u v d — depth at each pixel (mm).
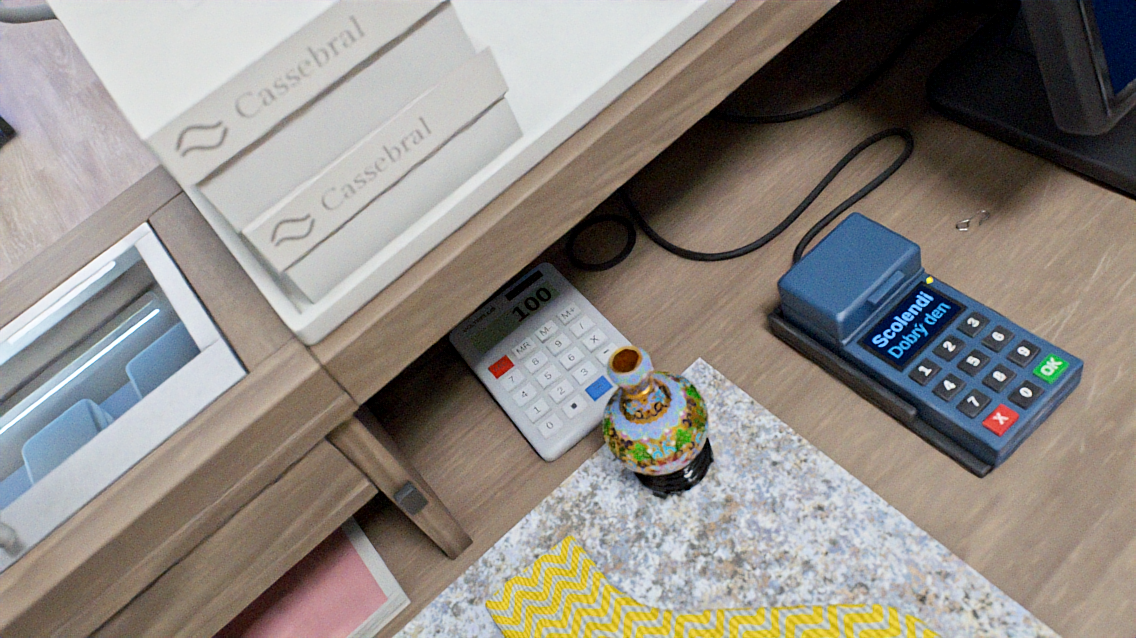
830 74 773
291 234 423
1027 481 518
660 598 545
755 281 667
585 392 640
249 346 467
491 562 596
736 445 590
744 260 682
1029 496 513
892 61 753
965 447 531
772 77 795
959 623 484
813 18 535
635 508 586
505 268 485
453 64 431
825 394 593
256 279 473
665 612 534
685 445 529
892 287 558
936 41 756
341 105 408
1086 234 602
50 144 3156
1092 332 559
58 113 3282
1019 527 505
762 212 705
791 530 544
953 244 631
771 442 583
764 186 721
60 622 425
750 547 546
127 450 451
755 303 655
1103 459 512
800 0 521
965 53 709
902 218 658
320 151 414
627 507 589
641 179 771
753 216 705
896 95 734
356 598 595
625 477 602
